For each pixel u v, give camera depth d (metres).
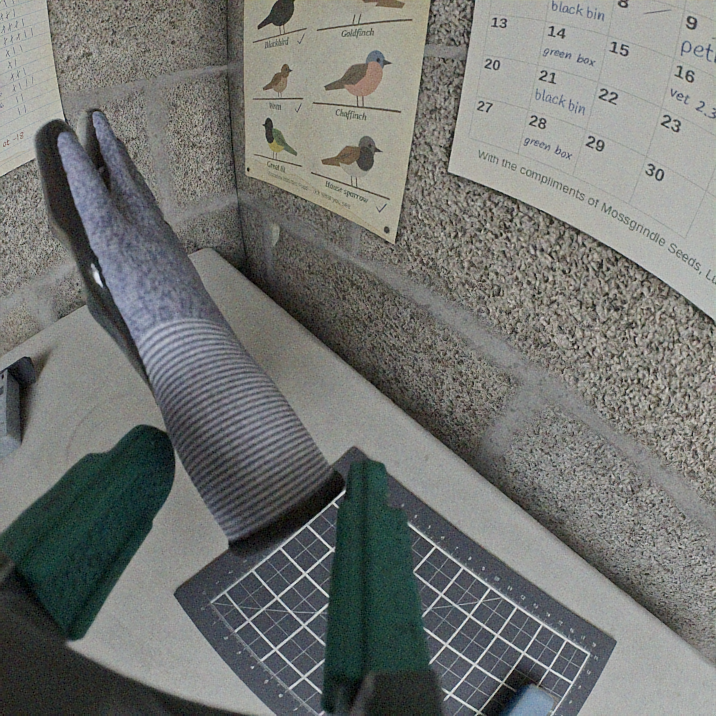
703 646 0.181
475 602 0.188
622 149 0.133
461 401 0.358
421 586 0.196
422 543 0.218
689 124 0.094
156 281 0.092
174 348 0.093
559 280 0.214
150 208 0.119
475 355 0.313
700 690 0.098
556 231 0.198
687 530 0.190
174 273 0.102
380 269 0.350
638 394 0.199
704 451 0.164
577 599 0.184
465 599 0.189
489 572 0.202
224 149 0.442
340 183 0.323
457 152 0.215
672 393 0.176
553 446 0.285
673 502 0.197
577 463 0.270
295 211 0.413
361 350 0.460
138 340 0.089
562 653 0.154
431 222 0.273
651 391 0.189
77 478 0.065
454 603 0.188
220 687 0.138
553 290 0.221
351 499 0.083
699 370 0.154
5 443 0.209
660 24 0.070
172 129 0.363
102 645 0.136
